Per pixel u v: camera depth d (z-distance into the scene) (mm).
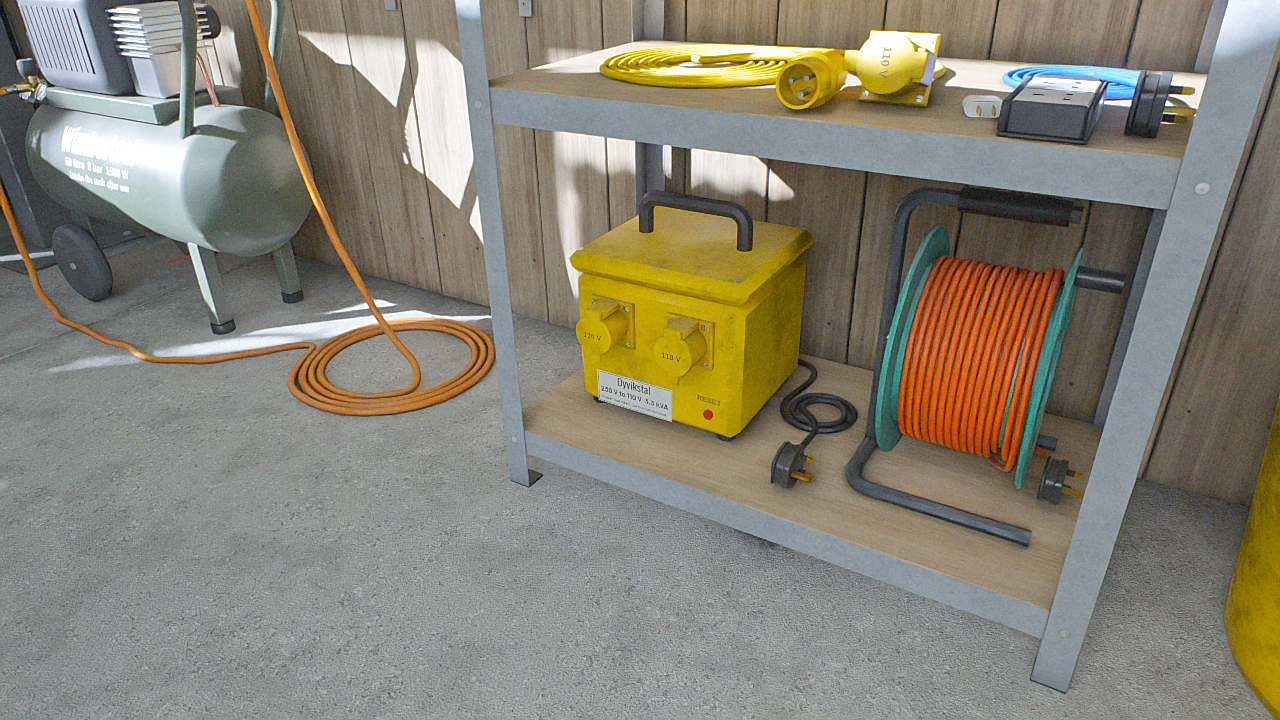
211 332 1673
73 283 1823
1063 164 664
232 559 1080
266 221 1543
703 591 1010
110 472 1256
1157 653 912
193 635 967
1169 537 1076
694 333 1025
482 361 1516
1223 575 1014
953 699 866
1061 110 655
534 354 1559
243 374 1516
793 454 1003
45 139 1658
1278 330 1002
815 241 1272
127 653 946
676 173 1349
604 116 870
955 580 883
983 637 938
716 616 974
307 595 1020
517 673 908
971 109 749
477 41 913
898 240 956
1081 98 671
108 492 1213
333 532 1123
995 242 1133
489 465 1250
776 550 1071
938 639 937
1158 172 632
